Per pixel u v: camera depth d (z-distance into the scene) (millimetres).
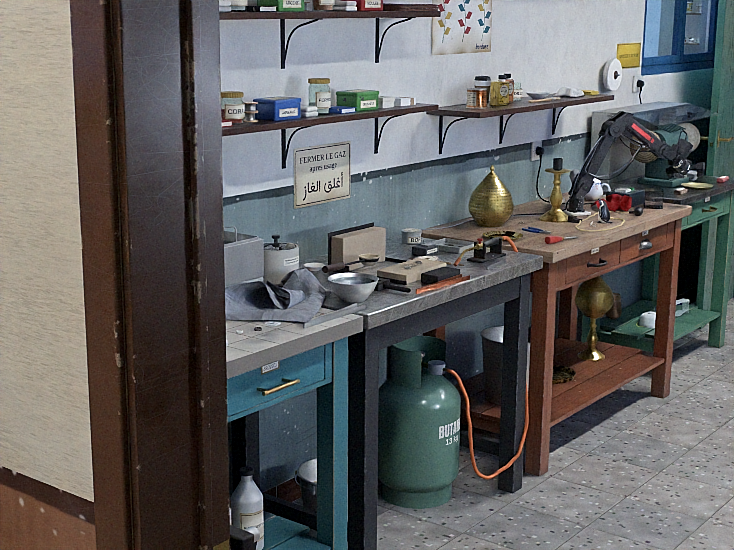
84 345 1384
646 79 5926
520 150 5022
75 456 1434
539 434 4315
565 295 5419
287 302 3385
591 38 5389
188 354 1403
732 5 6084
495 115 4356
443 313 3662
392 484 4057
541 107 4622
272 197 3797
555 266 4201
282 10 3477
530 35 4949
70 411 1424
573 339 5478
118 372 1337
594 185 5149
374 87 4143
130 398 1350
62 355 1414
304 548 3357
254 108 3493
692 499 4164
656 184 5598
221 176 1404
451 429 4030
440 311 3646
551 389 4318
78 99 1293
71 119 1325
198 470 1447
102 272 1321
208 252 1405
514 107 4479
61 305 1398
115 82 1269
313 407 4132
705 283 6256
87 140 1296
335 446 3301
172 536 1427
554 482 4300
